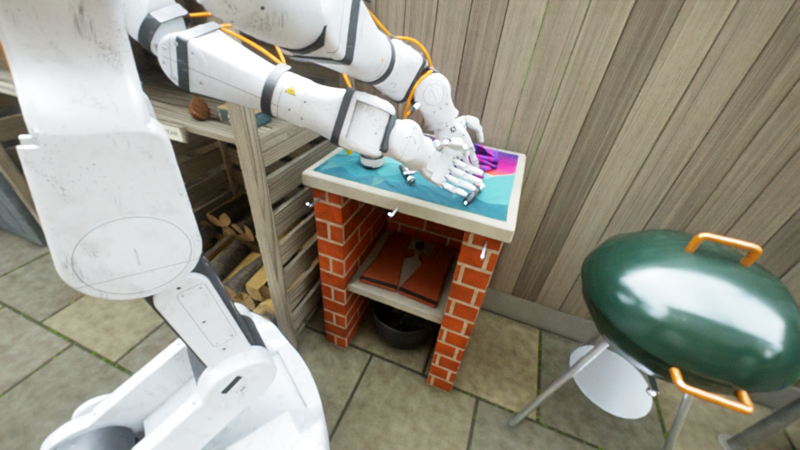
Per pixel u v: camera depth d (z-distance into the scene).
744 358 0.646
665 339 0.702
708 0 0.807
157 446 0.641
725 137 0.936
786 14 0.776
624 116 0.998
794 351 0.653
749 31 0.809
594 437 1.201
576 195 1.179
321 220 1.032
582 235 1.252
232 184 1.757
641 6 0.856
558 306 1.473
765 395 1.324
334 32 0.364
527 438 1.180
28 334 1.361
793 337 0.661
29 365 1.259
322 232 1.061
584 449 1.165
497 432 1.189
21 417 1.117
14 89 1.122
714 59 0.859
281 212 1.027
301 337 1.444
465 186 0.760
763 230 1.023
